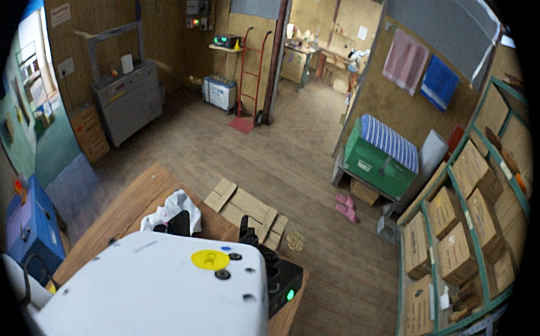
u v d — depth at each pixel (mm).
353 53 3448
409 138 1570
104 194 1285
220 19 2005
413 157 1290
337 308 1060
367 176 1623
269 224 1071
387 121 1651
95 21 1040
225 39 1837
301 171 1984
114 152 1661
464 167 745
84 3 781
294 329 951
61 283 235
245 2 1775
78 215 1039
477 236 451
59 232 676
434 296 647
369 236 1523
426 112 1316
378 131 1414
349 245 1439
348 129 1973
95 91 1246
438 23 822
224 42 1866
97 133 1421
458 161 835
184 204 558
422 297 803
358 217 1667
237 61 2251
